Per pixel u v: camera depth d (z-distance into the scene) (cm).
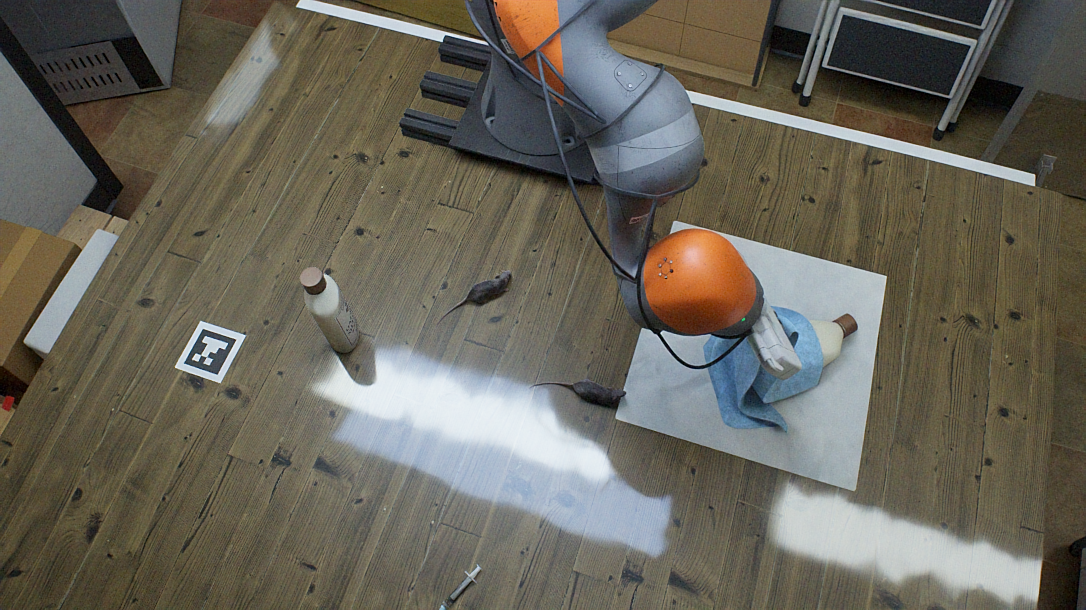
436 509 135.3
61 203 235.5
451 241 160.1
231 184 166.3
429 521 134.4
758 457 139.7
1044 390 145.7
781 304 153.7
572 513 135.1
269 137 172.1
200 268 156.9
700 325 106.5
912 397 145.1
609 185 103.9
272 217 162.5
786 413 143.5
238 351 148.7
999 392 145.5
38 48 252.2
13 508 133.8
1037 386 146.1
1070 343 233.9
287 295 154.2
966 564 131.2
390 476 137.9
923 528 134.1
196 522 133.8
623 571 130.8
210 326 151.0
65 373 146.1
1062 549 205.6
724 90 278.7
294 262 157.6
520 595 129.0
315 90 178.3
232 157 169.5
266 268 157.0
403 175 167.6
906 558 131.8
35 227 227.8
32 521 132.9
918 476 138.3
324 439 140.9
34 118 217.5
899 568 131.0
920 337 150.7
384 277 156.2
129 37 276.6
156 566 130.1
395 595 128.8
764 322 120.5
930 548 132.5
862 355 148.8
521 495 136.5
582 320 152.0
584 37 97.3
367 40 185.4
